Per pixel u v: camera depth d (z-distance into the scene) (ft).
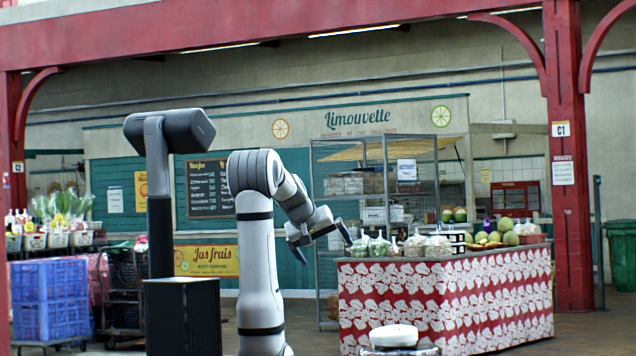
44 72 62.038
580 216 46.569
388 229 42.517
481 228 53.904
